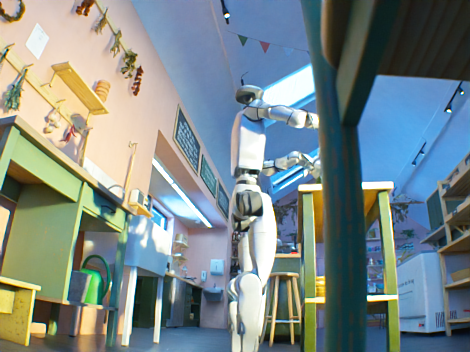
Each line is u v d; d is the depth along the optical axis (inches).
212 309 278.33
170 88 168.30
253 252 45.20
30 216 62.05
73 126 84.72
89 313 91.60
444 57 8.89
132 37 124.45
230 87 198.43
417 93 213.02
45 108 76.64
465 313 104.09
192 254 302.25
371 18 6.19
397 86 221.98
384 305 49.59
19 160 45.94
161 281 95.59
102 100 95.80
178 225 286.81
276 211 323.74
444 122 210.53
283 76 215.89
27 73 68.27
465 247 106.51
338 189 9.41
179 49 155.76
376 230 365.93
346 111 9.32
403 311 134.45
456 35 8.00
